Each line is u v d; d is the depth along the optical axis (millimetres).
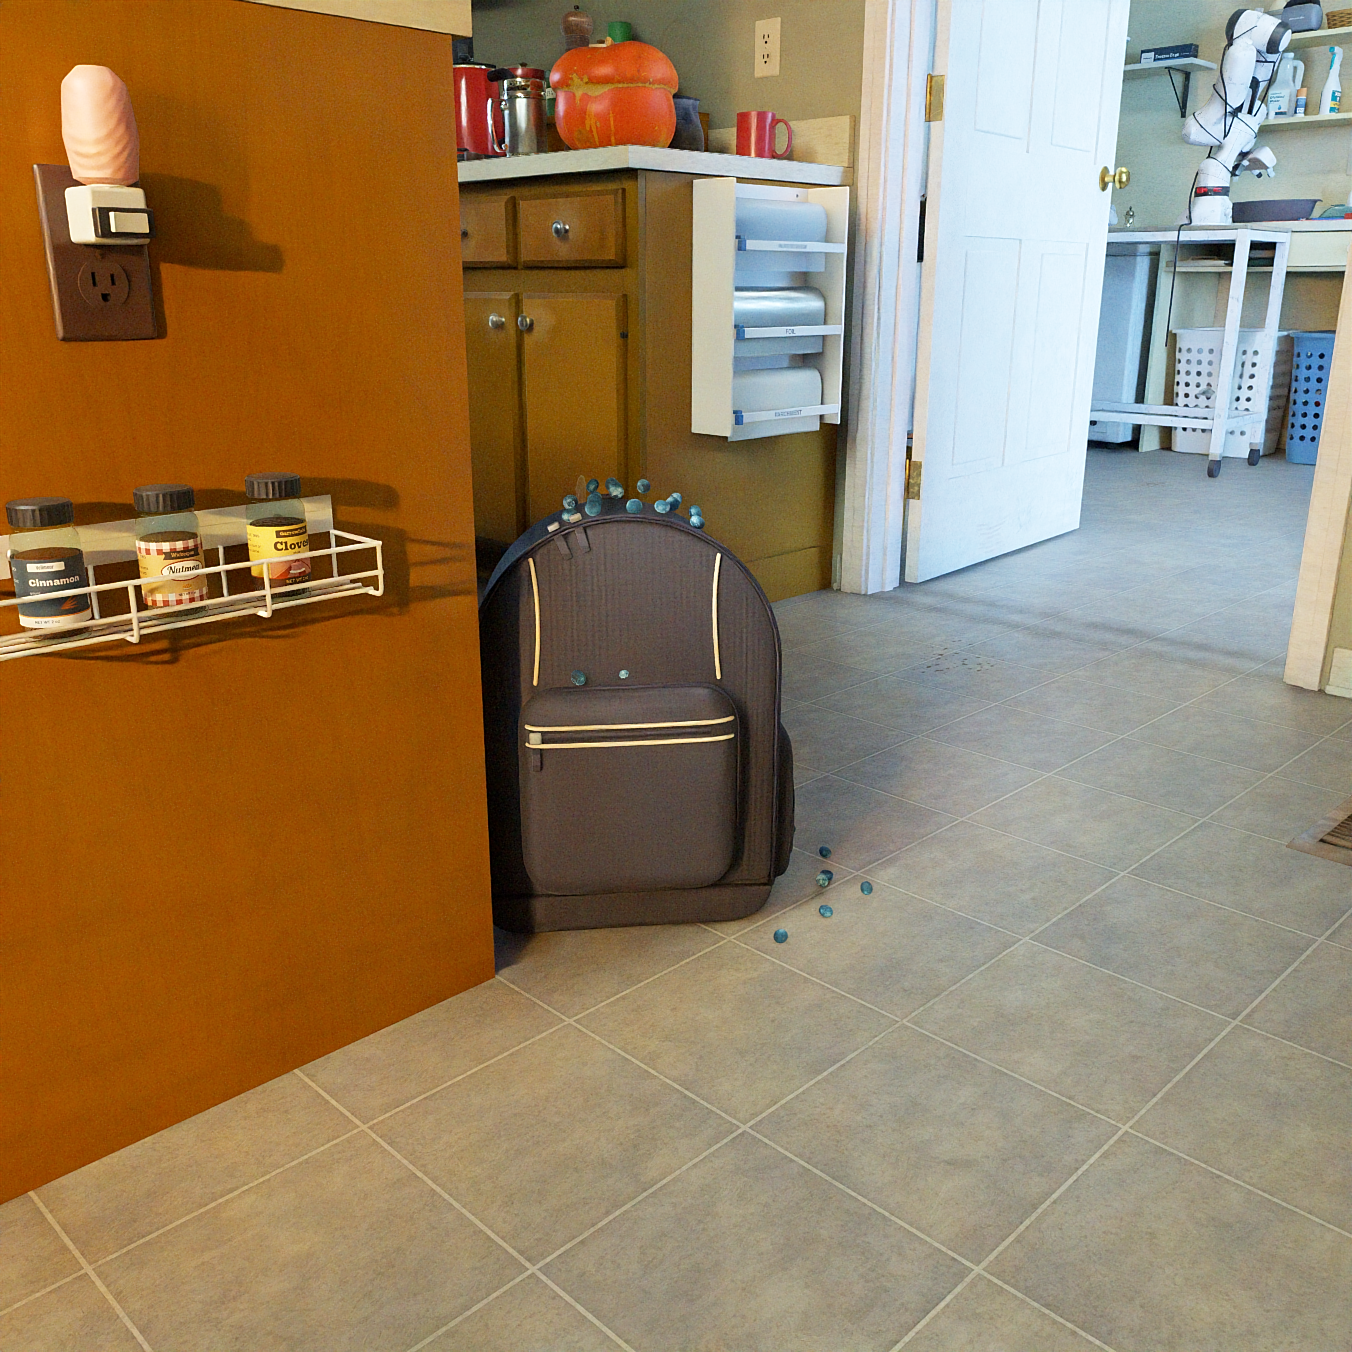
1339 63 4902
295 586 960
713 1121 1079
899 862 1561
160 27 880
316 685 1080
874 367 2746
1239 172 4812
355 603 1090
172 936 1034
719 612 1287
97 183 834
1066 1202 986
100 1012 1004
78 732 944
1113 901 1464
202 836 1034
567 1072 1146
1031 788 1790
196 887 1040
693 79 2939
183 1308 882
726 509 2649
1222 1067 1155
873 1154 1039
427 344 1085
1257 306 5426
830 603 2815
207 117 916
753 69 2812
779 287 2542
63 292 867
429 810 1194
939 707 2130
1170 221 5608
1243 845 1611
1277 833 1646
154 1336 858
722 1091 1119
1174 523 3758
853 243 2723
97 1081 1015
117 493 927
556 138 2953
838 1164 1027
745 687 1317
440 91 1043
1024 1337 859
